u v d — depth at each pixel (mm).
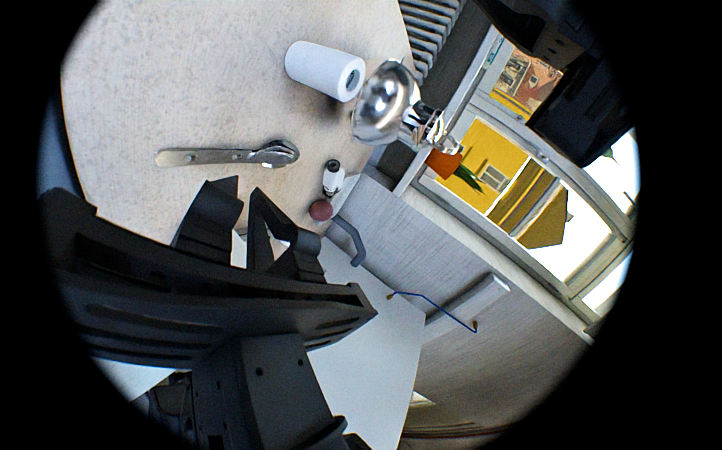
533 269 634
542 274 606
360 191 748
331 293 81
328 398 272
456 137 758
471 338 593
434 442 810
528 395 416
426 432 862
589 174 437
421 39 579
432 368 723
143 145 96
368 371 358
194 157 141
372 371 361
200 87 111
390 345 448
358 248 661
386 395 307
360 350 408
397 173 849
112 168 81
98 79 51
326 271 620
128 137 83
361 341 434
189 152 130
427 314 692
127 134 82
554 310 426
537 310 432
